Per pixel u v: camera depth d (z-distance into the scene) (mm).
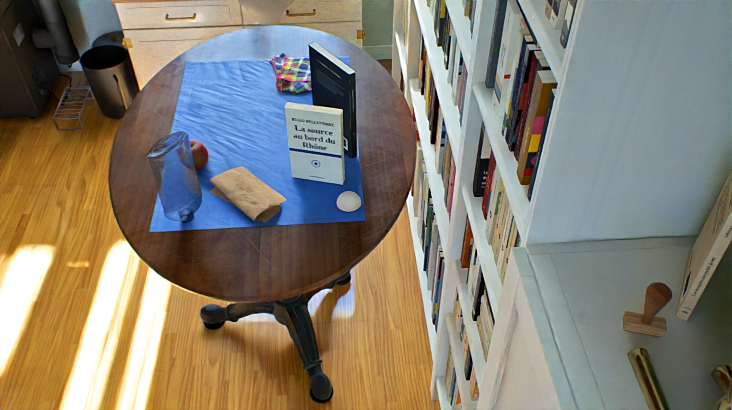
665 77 710
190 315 2104
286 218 1337
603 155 780
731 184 731
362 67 1724
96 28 2950
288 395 1905
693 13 660
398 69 2535
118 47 2764
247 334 2052
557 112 733
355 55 1764
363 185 1406
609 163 790
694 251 828
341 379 1940
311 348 1896
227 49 1786
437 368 1779
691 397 720
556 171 793
